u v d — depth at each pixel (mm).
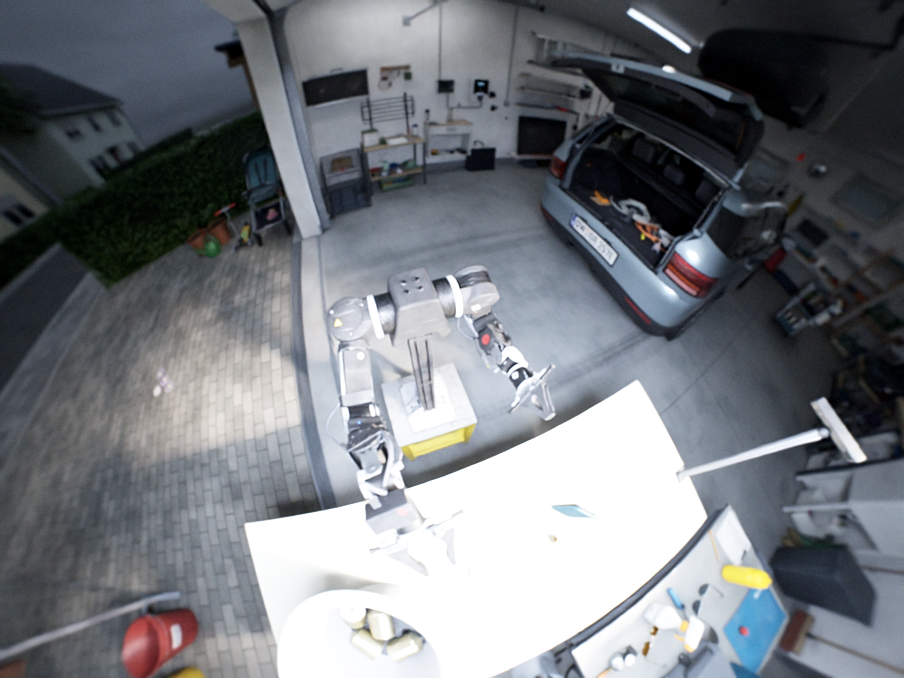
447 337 2010
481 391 1790
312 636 342
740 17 712
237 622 791
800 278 2782
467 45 2114
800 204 2381
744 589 483
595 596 570
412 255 2496
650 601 544
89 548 750
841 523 760
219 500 1217
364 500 1377
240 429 1526
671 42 1634
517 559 674
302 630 317
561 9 1729
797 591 657
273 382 1750
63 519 783
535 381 680
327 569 620
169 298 2226
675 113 991
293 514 1270
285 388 1733
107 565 735
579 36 2137
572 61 911
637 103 1174
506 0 1226
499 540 714
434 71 2342
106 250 2089
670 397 1755
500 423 1673
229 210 3089
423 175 3258
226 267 2476
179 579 842
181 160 2062
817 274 2240
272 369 1807
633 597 607
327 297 2199
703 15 883
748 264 1375
